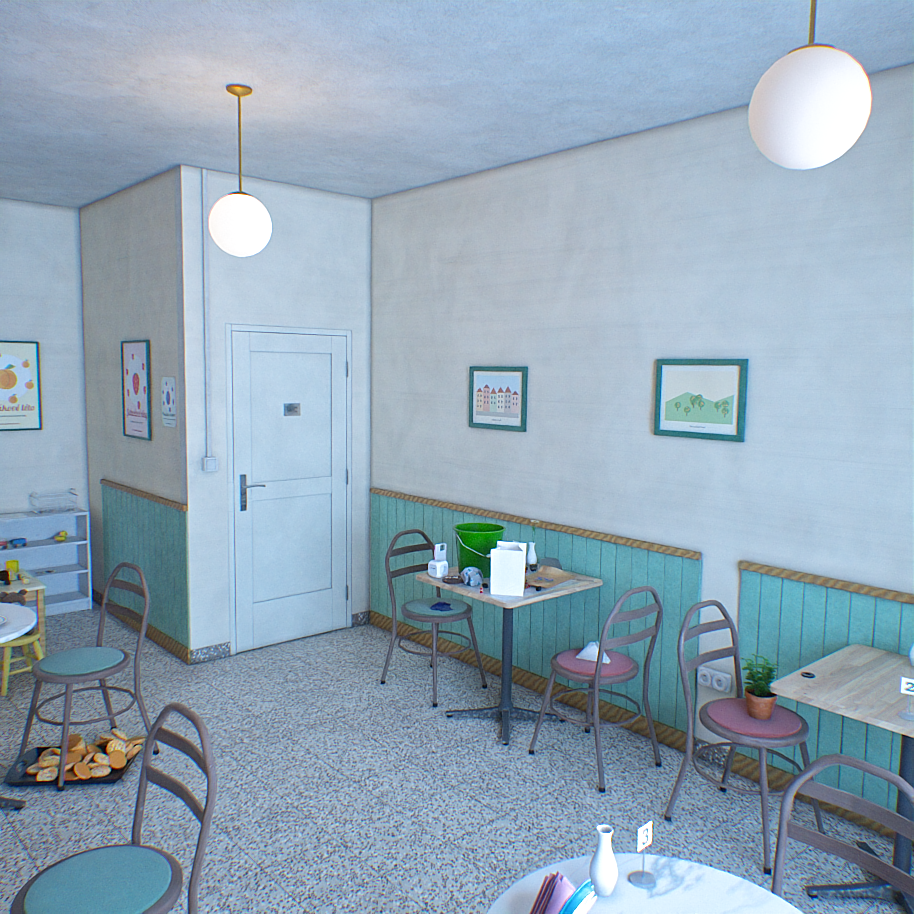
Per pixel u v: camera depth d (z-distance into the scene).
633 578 4.012
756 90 1.798
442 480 5.076
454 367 4.931
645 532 3.959
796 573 3.374
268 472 5.142
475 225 4.724
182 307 4.699
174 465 4.915
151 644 5.245
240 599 5.080
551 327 4.334
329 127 3.853
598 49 2.878
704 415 3.671
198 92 3.389
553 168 4.261
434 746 3.879
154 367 5.059
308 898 2.752
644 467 3.942
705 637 3.744
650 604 3.945
